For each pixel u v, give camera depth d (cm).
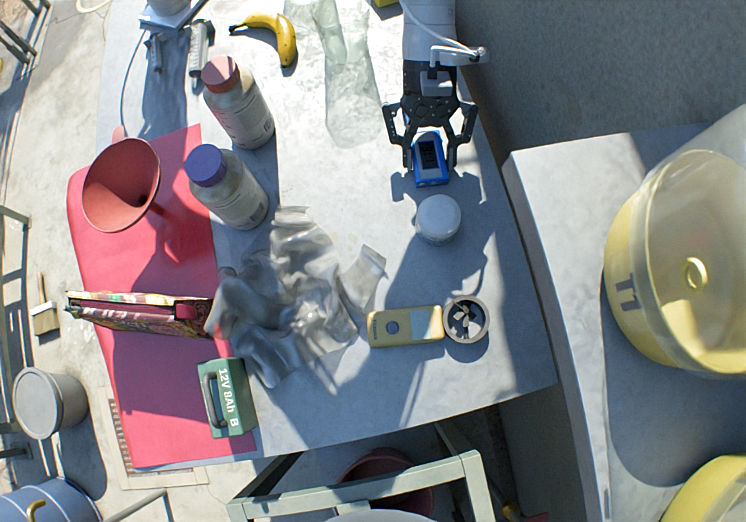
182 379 60.2
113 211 55.0
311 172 65.8
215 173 47.2
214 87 50.1
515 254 63.3
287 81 68.9
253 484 70.9
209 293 62.4
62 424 122.5
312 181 65.5
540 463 102.2
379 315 59.6
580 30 43.4
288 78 69.0
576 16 42.9
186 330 54.1
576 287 26.2
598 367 25.3
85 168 66.5
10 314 147.5
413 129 59.4
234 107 53.5
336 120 67.4
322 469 127.1
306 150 66.5
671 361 21.3
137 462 57.0
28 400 117.6
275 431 59.0
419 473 60.6
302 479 137.5
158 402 59.5
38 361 144.0
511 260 63.2
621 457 24.2
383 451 117.7
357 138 66.7
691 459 23.9
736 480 18.1
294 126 67.3
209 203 51.0
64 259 151.8
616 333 25.7
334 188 65.3
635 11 32.6
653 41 32.0
